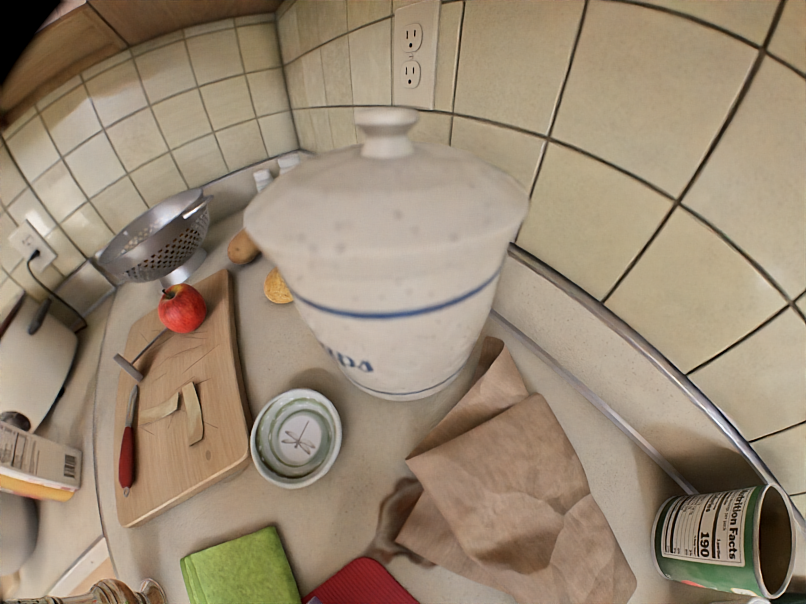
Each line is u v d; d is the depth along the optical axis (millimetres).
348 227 77
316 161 105
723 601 85
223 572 109
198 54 147
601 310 194
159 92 145
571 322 223
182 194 287
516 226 101
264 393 219
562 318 229
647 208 122
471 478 172
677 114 71
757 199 62
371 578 138
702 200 90
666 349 163
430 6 98
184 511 132
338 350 146
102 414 149
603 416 240
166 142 224
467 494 166
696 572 98
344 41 172
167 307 182
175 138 233
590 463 210
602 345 207
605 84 87
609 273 173
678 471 194
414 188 85
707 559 94
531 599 120
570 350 244
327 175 90
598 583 127
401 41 137
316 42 194
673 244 120
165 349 208
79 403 139
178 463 144
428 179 91
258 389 220
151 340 211
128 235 229
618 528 170
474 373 259
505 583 131
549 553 145
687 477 185
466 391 247
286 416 201
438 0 92
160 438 151
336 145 345
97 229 189
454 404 237
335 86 243
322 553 146
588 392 253
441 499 166
